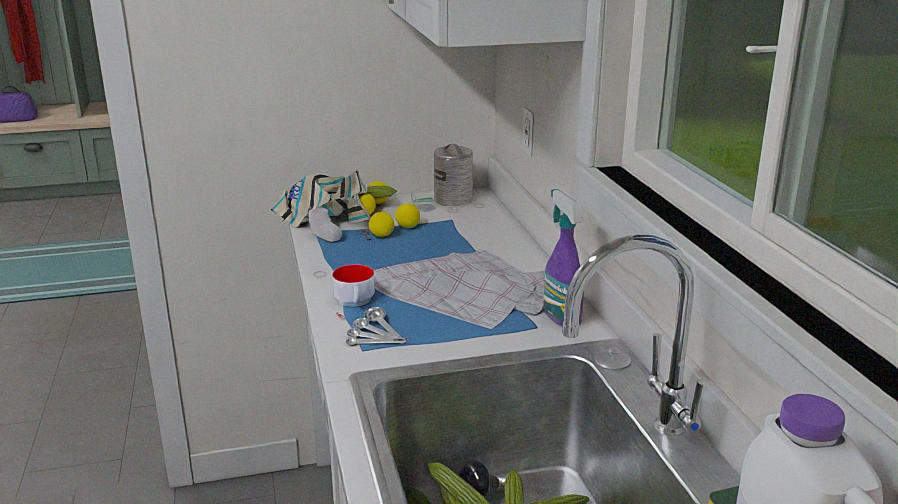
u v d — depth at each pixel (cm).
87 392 318.0
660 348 145.6
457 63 239.0
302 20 224.5
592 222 184.6
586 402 165.5
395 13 229.5
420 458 165.5
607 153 180.1
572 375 166.4
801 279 125.4
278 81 229.1
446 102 242.6
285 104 231.9
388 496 127.9
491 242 216.2
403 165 246.9
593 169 179.3
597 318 179.4
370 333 171.7
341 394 153.5
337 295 183.5
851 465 94.8
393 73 235.7
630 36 171.1
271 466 274.5
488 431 167.1
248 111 230.3
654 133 175.8
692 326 146.2
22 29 503.2
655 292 158.6
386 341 169.2
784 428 99.2
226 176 235.8
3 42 506.6
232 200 238.8
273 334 258.0
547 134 206.4
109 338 354.8
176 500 263.3
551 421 169.9
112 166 505.6
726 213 144.0
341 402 151.2
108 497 264.6
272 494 265.7
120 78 217.7
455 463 167.9
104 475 274.2
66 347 348.1
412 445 164.0
